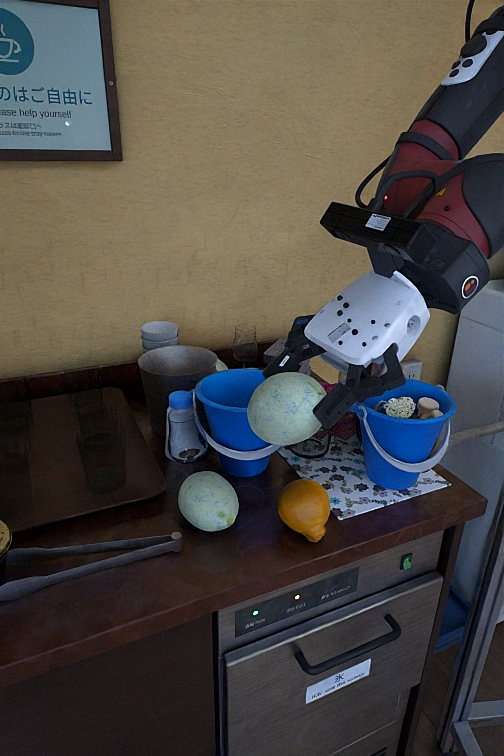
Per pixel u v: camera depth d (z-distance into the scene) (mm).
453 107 632
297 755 887
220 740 773
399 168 624
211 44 922
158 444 880
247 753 778
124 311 1044
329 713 835
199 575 612
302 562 634
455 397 1473
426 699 1339
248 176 1044
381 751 1019
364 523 702
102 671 586
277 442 521
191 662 646
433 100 648
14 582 565
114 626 545
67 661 532
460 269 488
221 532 681
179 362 964
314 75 1021
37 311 973
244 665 690
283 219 1114
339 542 667
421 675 921
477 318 1352
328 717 838
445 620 1413
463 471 1489
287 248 1145
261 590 619
